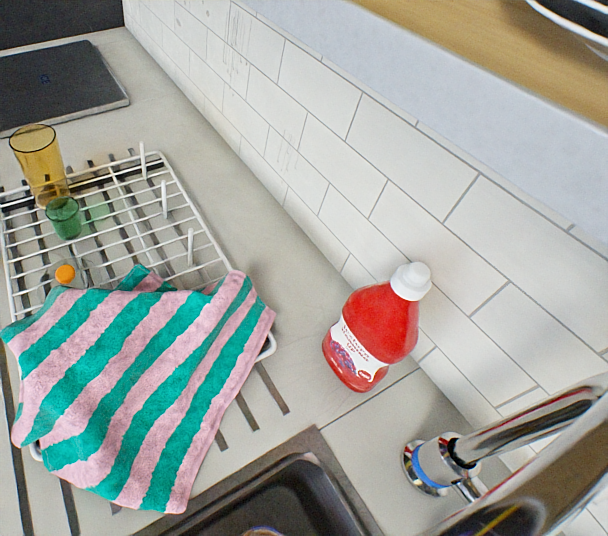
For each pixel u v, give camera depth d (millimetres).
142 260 620
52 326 429
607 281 296
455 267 413
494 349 401
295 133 597
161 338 453
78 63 1014
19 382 491
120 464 398
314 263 617
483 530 146
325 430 455
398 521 399
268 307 529
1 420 461
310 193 610
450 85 148
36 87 933
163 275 601
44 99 897
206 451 436
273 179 699
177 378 442
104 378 405
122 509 404
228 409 471
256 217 682
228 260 620
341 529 433
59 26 1137
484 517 149
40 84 942
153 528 393
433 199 412
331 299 573
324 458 434
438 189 403
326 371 502
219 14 689
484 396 430
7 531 392
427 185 413
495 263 371
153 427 436
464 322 424
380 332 395
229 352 486
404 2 201
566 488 148
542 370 362
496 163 142
